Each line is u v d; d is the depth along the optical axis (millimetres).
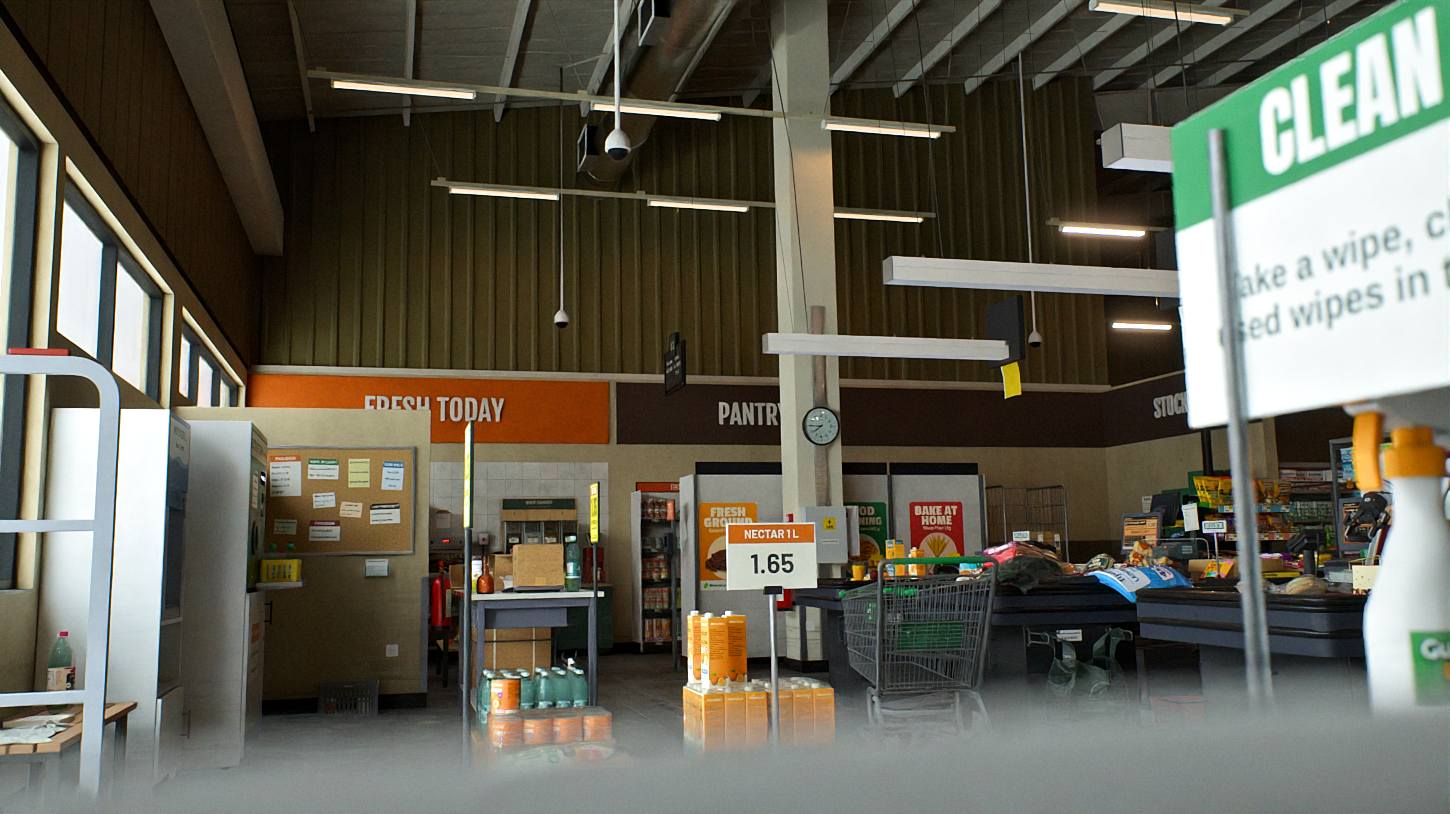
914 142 15943
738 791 61
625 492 14229
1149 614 4596
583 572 13858
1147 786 65
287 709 8595
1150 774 66
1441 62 598
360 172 13931
